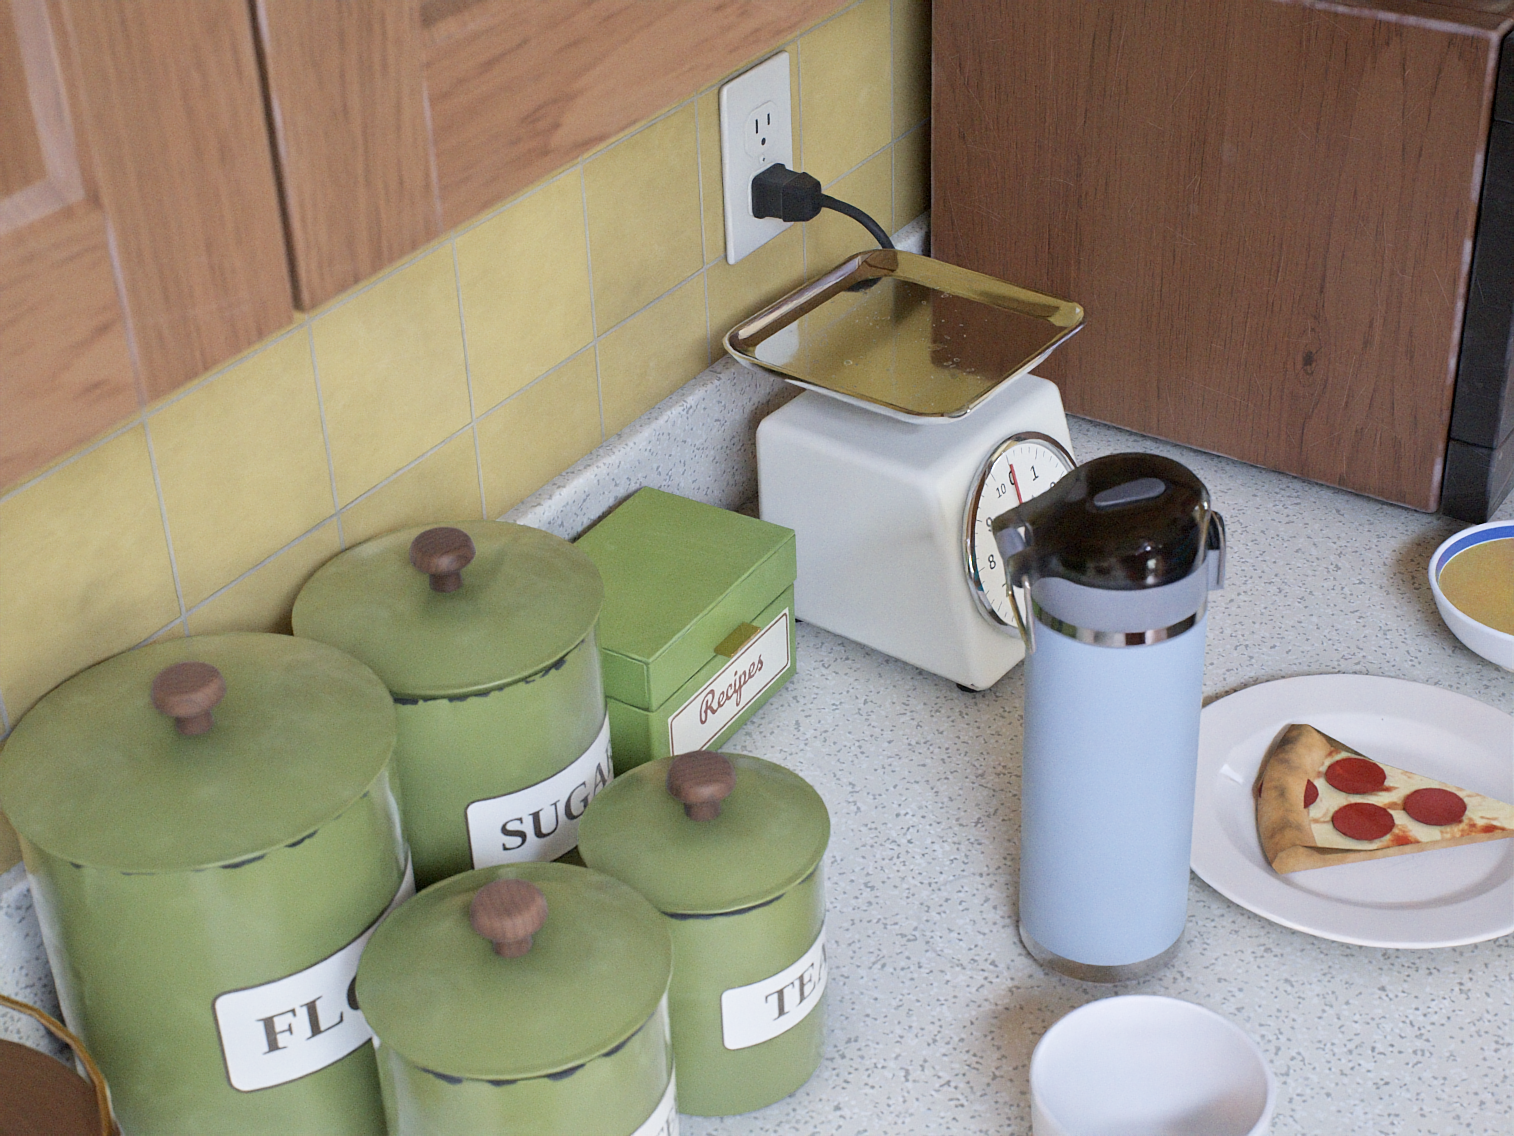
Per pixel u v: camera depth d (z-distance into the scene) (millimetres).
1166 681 1060
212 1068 1018
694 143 1405
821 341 1357
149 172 631
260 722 1020
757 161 1457
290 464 1188
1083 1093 1053
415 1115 952
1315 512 1511
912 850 1249
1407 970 1162
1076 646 1052
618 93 794
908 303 1392
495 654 1100
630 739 1269
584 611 1132
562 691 1121
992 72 1501
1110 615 1037
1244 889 1185
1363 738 1301
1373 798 1245
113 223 625
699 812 1057
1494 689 1349
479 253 1266
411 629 1111
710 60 833
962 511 1322
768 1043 1079
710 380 1472
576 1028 933
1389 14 1340
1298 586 1442
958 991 1160
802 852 1051
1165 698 1064
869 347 1349
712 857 1041
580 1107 940
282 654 1069
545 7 749
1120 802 1090
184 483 1129
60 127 606
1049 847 1121
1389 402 1454
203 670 1010
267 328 684
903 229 1642
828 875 1235
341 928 1012
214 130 646
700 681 1285
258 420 1159
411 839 1138
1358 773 1260
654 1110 976
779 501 1377
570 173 1313
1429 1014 1136
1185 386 1531
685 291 1441
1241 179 1438
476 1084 925
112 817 975
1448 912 1170
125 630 1123
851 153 1559
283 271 683
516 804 1132
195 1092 1025
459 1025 933
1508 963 1163
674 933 1037
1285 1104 1091
